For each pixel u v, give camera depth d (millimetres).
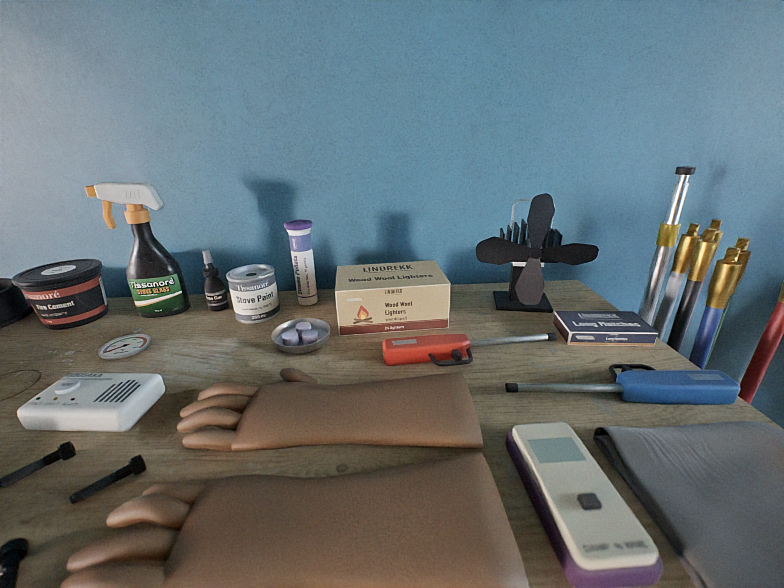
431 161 688
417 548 249
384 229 737
